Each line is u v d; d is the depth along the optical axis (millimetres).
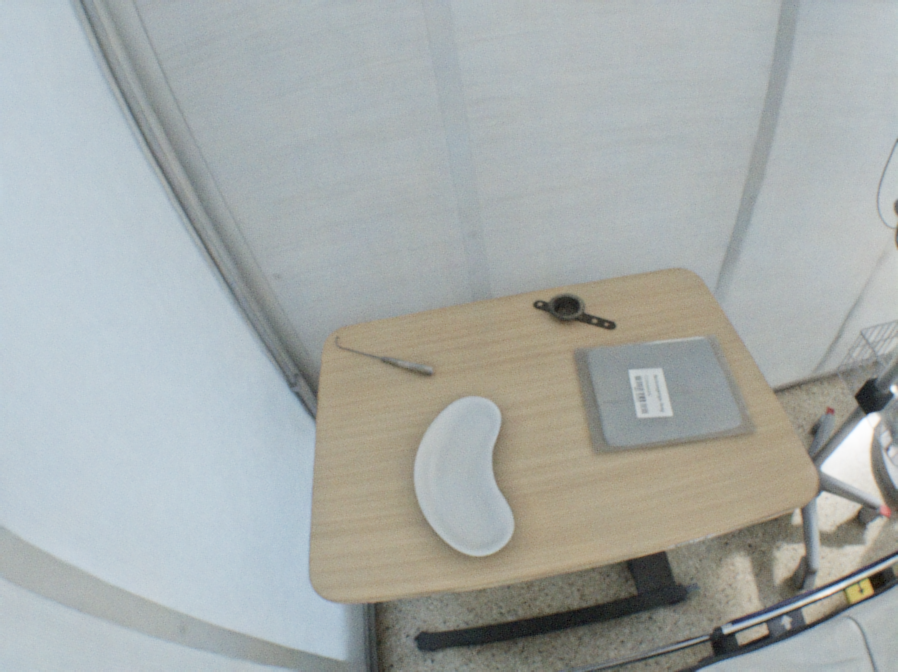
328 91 628
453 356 831
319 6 534
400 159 730
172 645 448
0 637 234
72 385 402
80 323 427
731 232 924
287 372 979
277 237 804
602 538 589
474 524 627
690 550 1206
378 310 974
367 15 554
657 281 882
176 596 486
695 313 816
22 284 347
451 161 743
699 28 599
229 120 631
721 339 769
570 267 952
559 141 738
